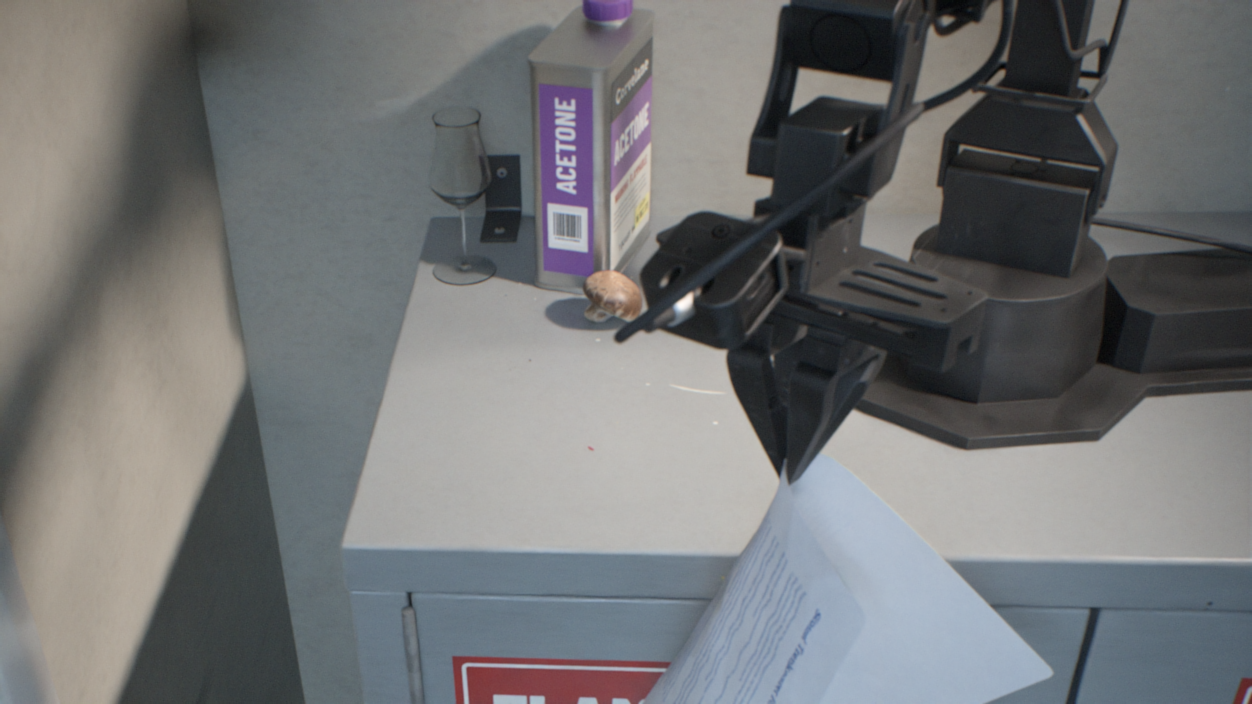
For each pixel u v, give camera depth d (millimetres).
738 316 632
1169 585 938
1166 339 1040
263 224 1348
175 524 1242
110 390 1087
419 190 1312
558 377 1118
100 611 1081
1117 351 1060
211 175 1309
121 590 1121
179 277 1232
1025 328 1007
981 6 662
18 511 937
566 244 1183
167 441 1215
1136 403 1044
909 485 997
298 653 1675
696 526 978
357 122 1279
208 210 1304
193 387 1278
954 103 1216
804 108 671
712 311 628
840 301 680
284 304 1397
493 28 1217
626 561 970
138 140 1128
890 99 645
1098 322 1038
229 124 1292
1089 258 1030
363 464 1052
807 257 675
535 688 1051
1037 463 1006
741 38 1201
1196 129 1209
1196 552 930
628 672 1033
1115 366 1067
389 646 1041
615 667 1031
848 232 694
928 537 956
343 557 993
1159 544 938
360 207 1328
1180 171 1232
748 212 1293
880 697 912
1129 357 1057
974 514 970
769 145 667
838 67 658
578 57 1101
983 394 1039
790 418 742
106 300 1073
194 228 1267
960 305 677
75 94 1006
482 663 1041
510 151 1281
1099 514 963
